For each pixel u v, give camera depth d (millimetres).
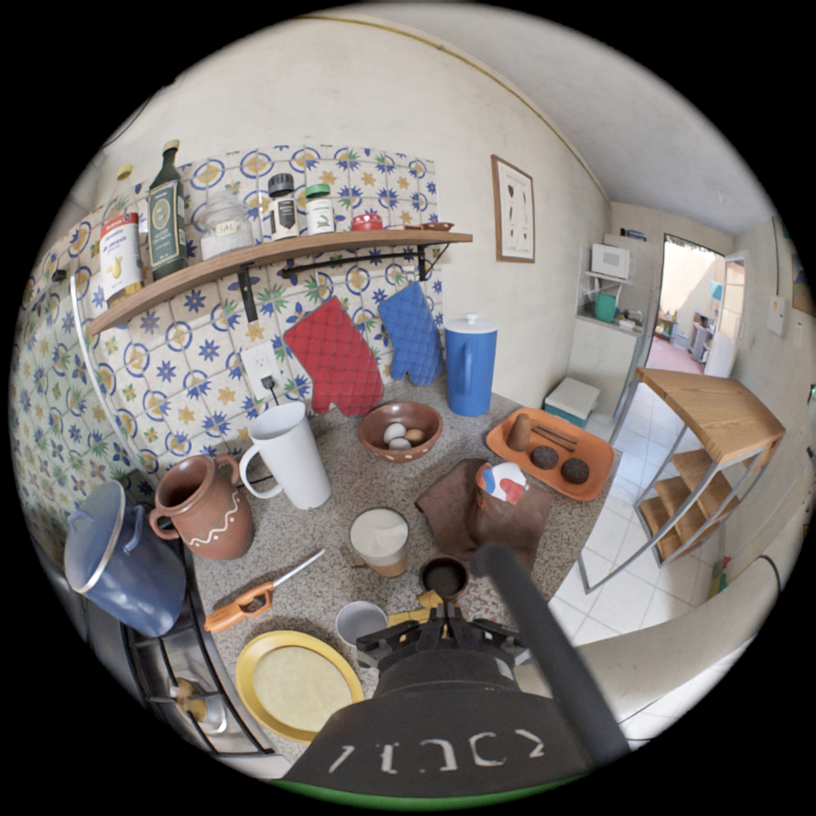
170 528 325
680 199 853
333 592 290
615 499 1254
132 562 134
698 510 736
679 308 3610
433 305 726
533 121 614
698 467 768
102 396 192
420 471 499
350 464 525
